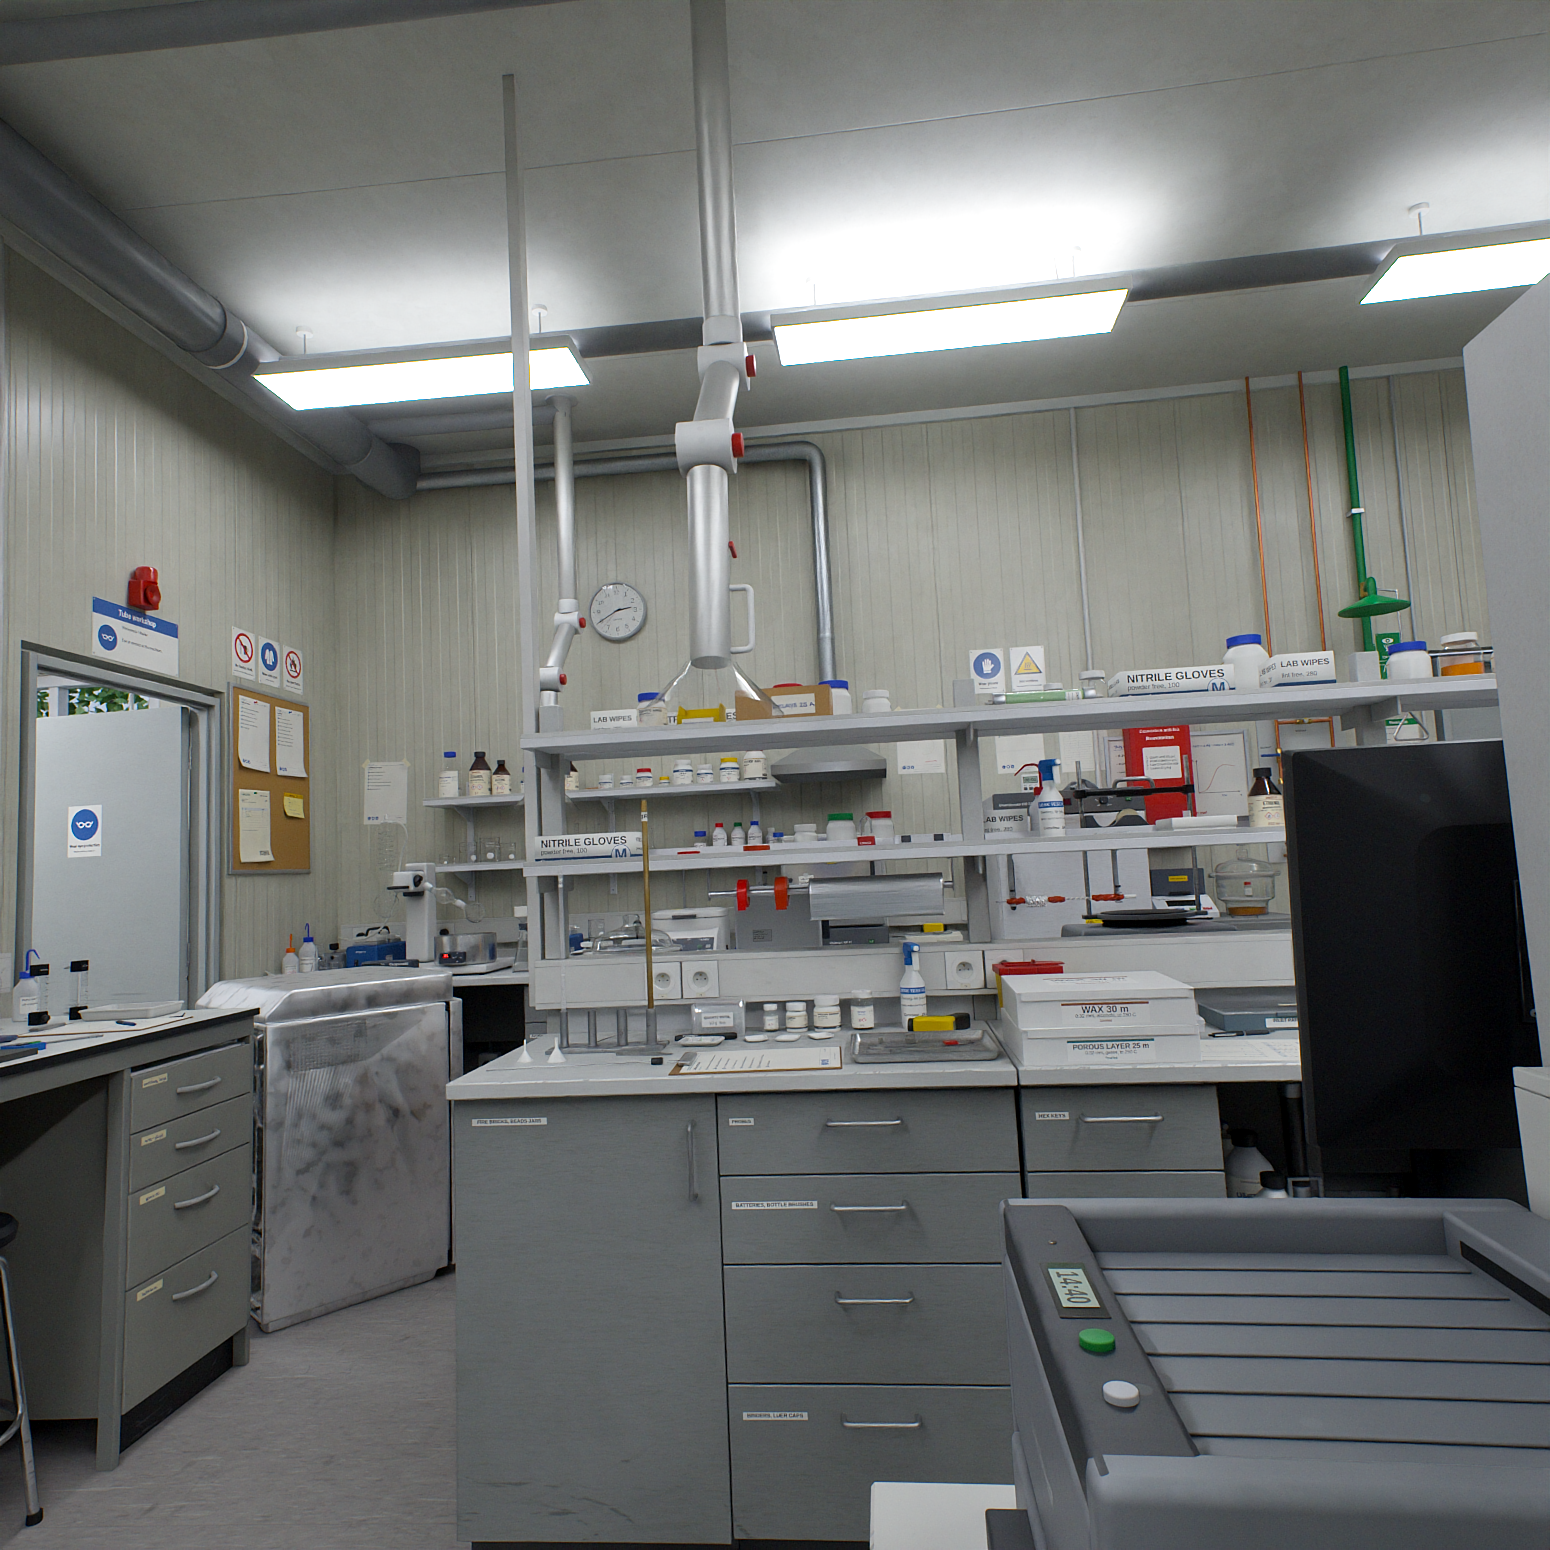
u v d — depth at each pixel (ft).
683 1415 6.191
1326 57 9.347
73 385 11.603
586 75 9.075
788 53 8.935
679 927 13.821
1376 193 11.297
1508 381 2.625
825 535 15.675
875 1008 8.045
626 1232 6.317
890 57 9.034
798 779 15.735
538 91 9.233
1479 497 2.764
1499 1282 2.212
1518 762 2.658
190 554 13.345
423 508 16.778
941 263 12.088
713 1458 6.153
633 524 16.379
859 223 11.271
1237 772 15.061
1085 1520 1.525
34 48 8.262
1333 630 15.107
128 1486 7.714
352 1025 10.848
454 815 16.283
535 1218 6.383
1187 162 10.597
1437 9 8.919
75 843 13.693
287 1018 10.477
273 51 8.723
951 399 15.600
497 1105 6.468
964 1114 6.165
